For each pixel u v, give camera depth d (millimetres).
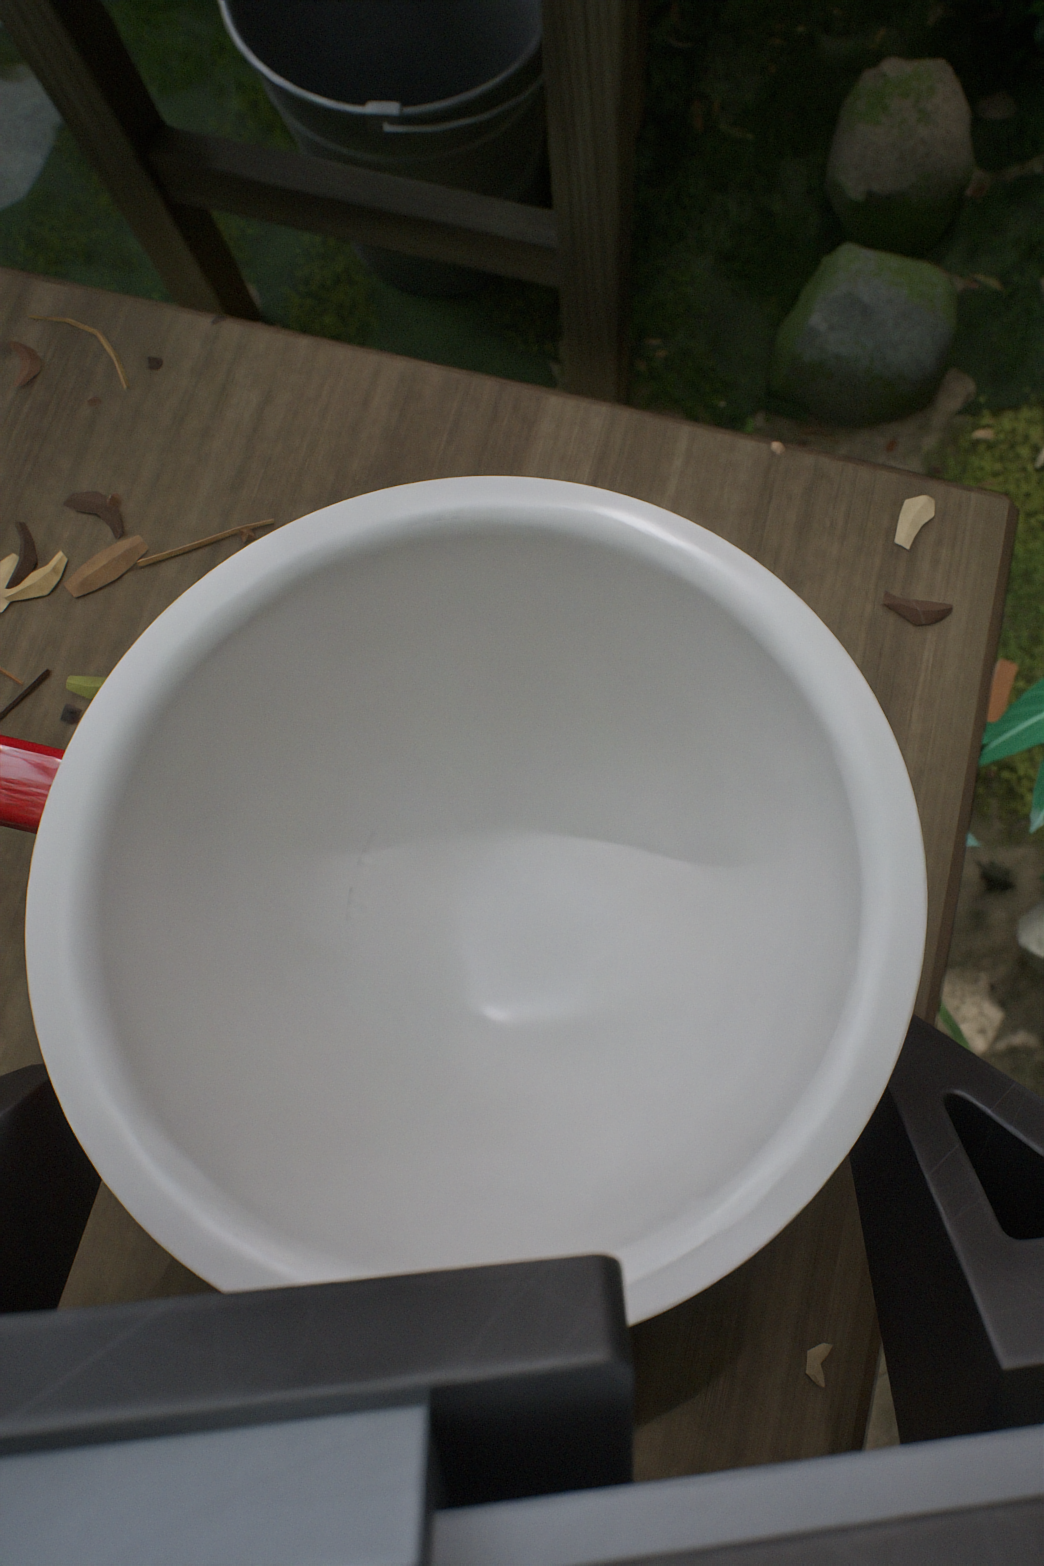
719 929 151
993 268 930
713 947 151
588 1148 134
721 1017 142
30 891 106
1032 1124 106
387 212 733
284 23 824
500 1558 59
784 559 184
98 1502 56
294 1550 54
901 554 185
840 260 844
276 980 138
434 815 159
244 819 134
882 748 112
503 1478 67
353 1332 61
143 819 116
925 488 189
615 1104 142
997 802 781
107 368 185
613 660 142
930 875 172
